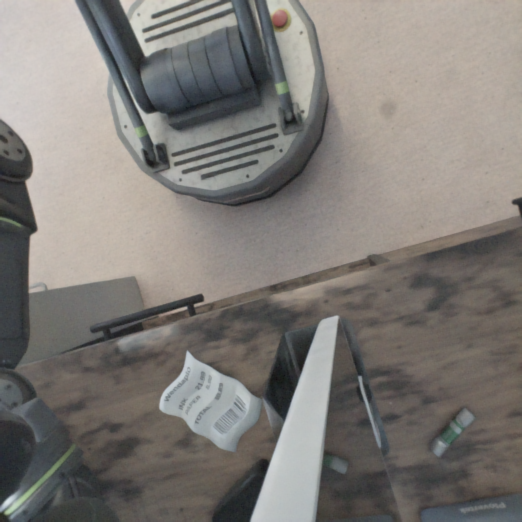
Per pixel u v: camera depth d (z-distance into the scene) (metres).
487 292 0.402
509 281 0.398
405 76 1.095
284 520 0.095
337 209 1.149
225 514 0.436
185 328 0.464
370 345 0.426
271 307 0.444
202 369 0.460
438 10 1.072
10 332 0.389
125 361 0.480
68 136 1.289
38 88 1.297
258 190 0.981
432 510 0.415
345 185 1.141
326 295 0.431
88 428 0.494
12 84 1.312
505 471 0.410
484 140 1.070
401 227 1.120
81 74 1.268
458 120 1.078
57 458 0.355
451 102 1.078
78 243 1.307
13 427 0.066
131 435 0.485
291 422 0.148
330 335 0.270
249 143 0.930
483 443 0.412
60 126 1.292
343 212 1.147
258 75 0.849
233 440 0.459
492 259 0.400
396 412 0.426
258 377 0.451
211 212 1.219
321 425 0.138
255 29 0.791
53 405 0.501
